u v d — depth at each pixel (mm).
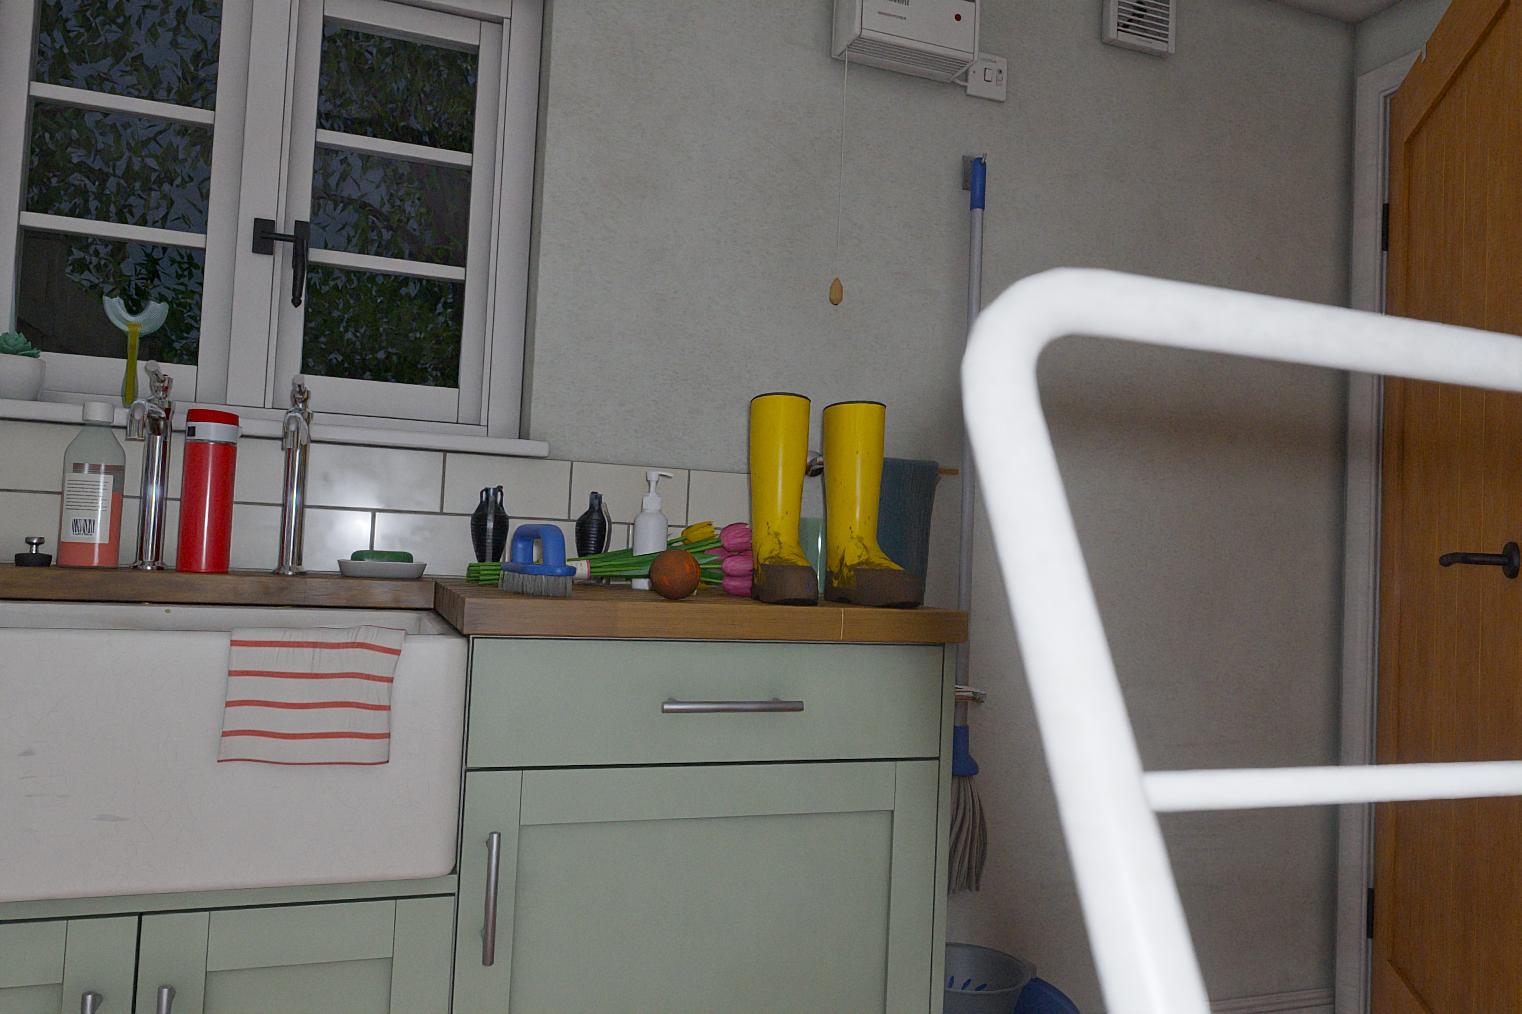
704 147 1925
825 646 1353
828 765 1351
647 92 1892
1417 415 2125
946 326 2084
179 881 1080
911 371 2056
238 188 1788
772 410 1453
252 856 1104
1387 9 2389
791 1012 1334
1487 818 1677
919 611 1377
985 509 2104
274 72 1789
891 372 2041
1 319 1669
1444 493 1941
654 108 1896
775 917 1330
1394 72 2342
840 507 1499
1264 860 2318
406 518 1730
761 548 1440
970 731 2080
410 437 1714
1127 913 188
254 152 1775
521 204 1922
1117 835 194
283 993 1140
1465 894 1764
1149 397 2244
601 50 1866
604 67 1867
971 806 1972
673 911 1286
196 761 1088
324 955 1147
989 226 2123
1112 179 2226
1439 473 1974
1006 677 2111
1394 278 2287
